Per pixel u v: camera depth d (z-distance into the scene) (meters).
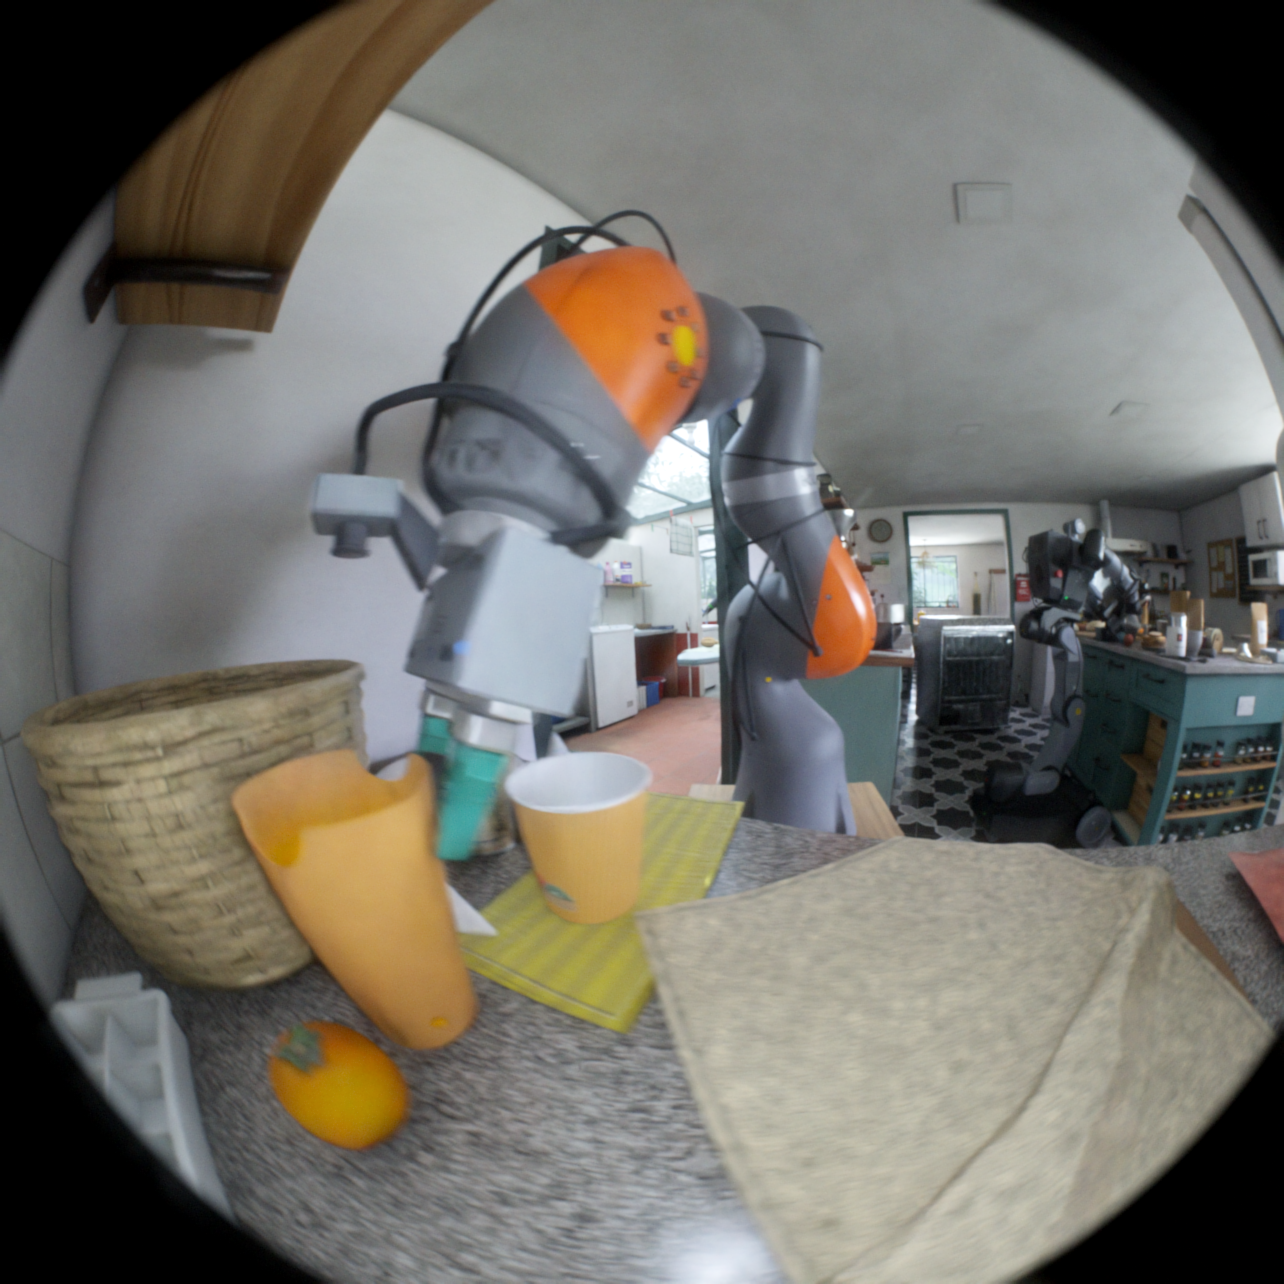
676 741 3.397
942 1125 0.055
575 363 0.146
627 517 0.169
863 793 0.765
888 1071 0.093
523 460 0.146
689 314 0.179
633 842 0.226
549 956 0.188
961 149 0.275
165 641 0.220
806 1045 0.120
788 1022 0.136
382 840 0.104
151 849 0.063
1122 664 1.162
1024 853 0.213
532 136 0.385
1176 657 0.736
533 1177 0.055
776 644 0.574
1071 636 1.222
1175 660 0.718
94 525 0.114
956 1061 0.083
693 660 1.786
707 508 4.750
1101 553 0.996
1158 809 0.707
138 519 0.171
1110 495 2.328
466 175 0.399
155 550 0.199
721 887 0.260
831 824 0.569
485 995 0.153
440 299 0.468
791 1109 0.087
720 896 0.250
